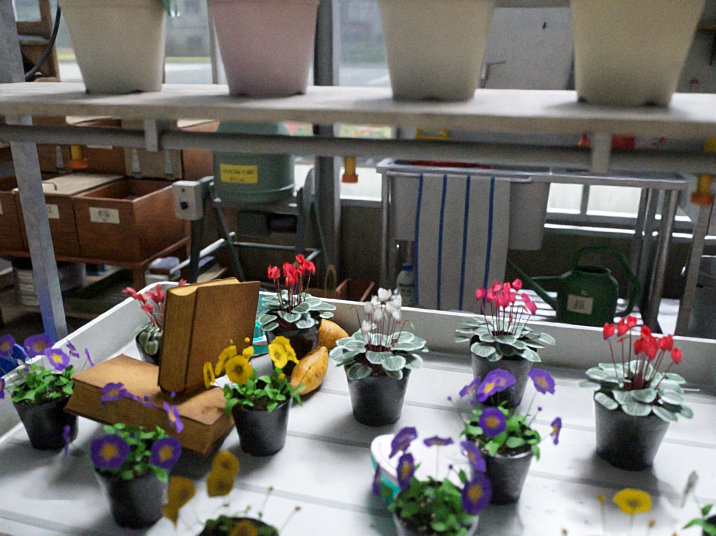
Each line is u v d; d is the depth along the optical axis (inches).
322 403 39.33
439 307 89.35
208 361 35.30
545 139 103.51
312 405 39.11
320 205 121.97
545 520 29.59
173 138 28.89
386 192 90.35
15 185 112.26
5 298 110.13
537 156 24.80
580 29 22.46
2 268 130.66
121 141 29.68
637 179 79.81
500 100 24.16
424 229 86.63
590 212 111.88
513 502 30.71
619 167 24.22
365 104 22.78
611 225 110.52
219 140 28.29
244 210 105.57
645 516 29.80
